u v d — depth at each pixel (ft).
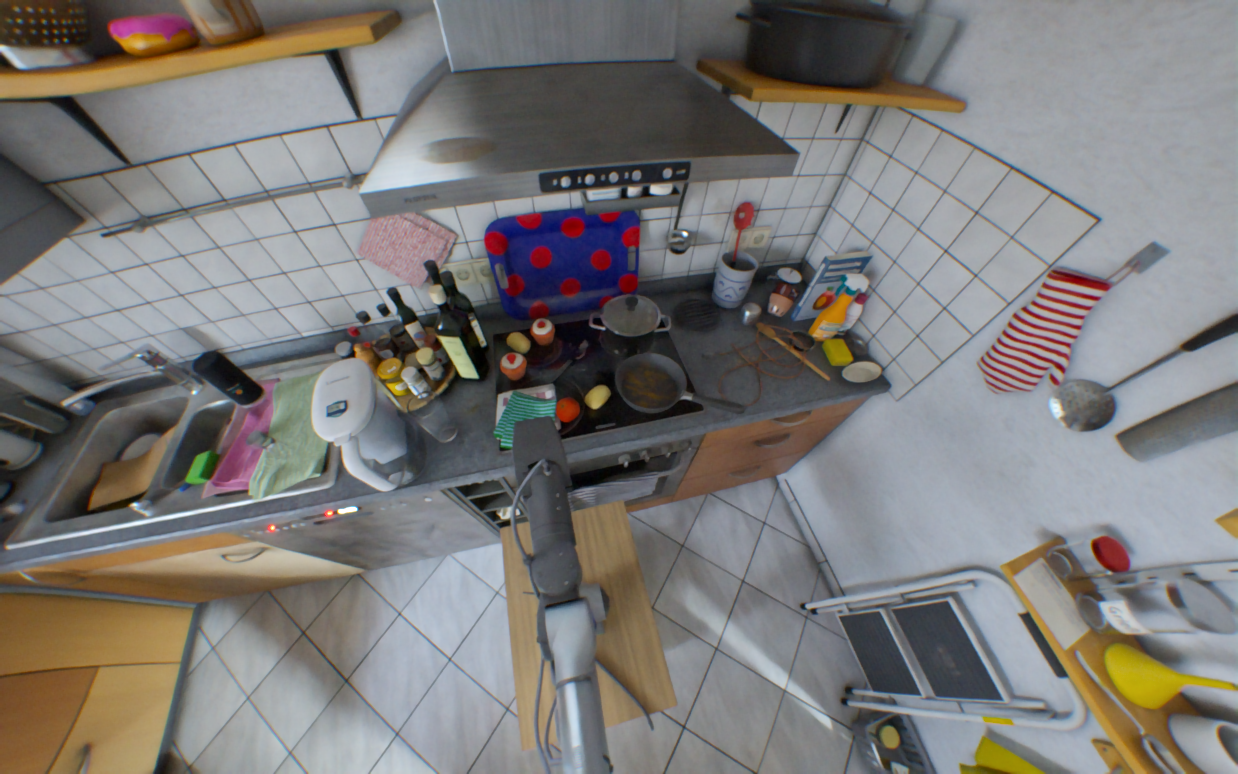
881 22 1.660
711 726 3.917
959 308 2.553
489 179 1.308
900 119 2.628
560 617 1.360
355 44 1.351
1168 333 1.481
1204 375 1.386
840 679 4.167
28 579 2.378
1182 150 1.321
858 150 3.086
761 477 5.235
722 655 4.343
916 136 2.543
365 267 2.959
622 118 1.472
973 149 2.187
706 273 4.003
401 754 3.672
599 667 2.094
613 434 2.953
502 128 1.392
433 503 3.091
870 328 3.430
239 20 1.270
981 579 2.709
